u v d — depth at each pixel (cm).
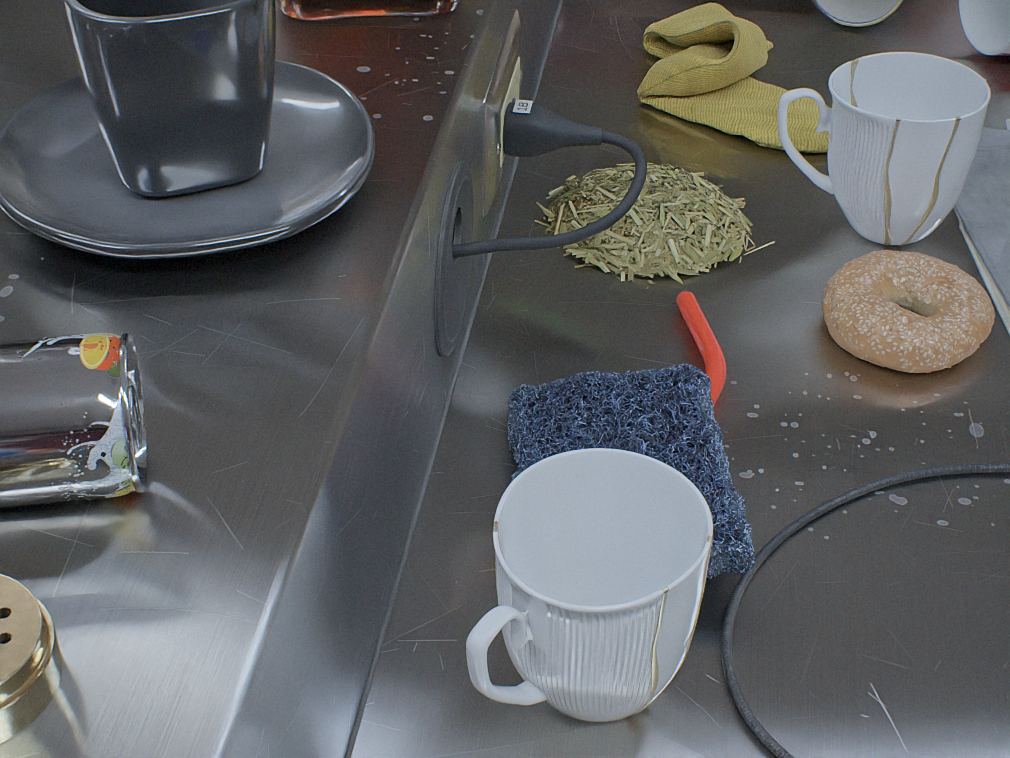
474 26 79.1
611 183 91.3
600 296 86.4
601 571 65.4
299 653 51.6
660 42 108.8
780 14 114.4
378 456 62.0
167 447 53.6
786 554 70.8
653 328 84.1
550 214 91.8
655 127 101.2
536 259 89.1
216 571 49.0
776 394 79.8
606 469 62.6
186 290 60.8
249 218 63.4
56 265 62.1
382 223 64.7
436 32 78.5
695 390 76.4
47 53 76.2
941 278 83.7
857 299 81.7
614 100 103.9
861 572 70.0
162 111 61.0
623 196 90.3
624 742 62.4
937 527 72.3
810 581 69.5
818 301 86.2
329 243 63.5
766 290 87.0
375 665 65.2
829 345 83.1
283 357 57.6
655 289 87.0
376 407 60.6
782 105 87.5
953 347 80.4
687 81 100.7
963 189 94.8
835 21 112.5
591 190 91.4
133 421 50.0
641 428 73.8
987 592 69.1
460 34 78.4
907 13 114.8
